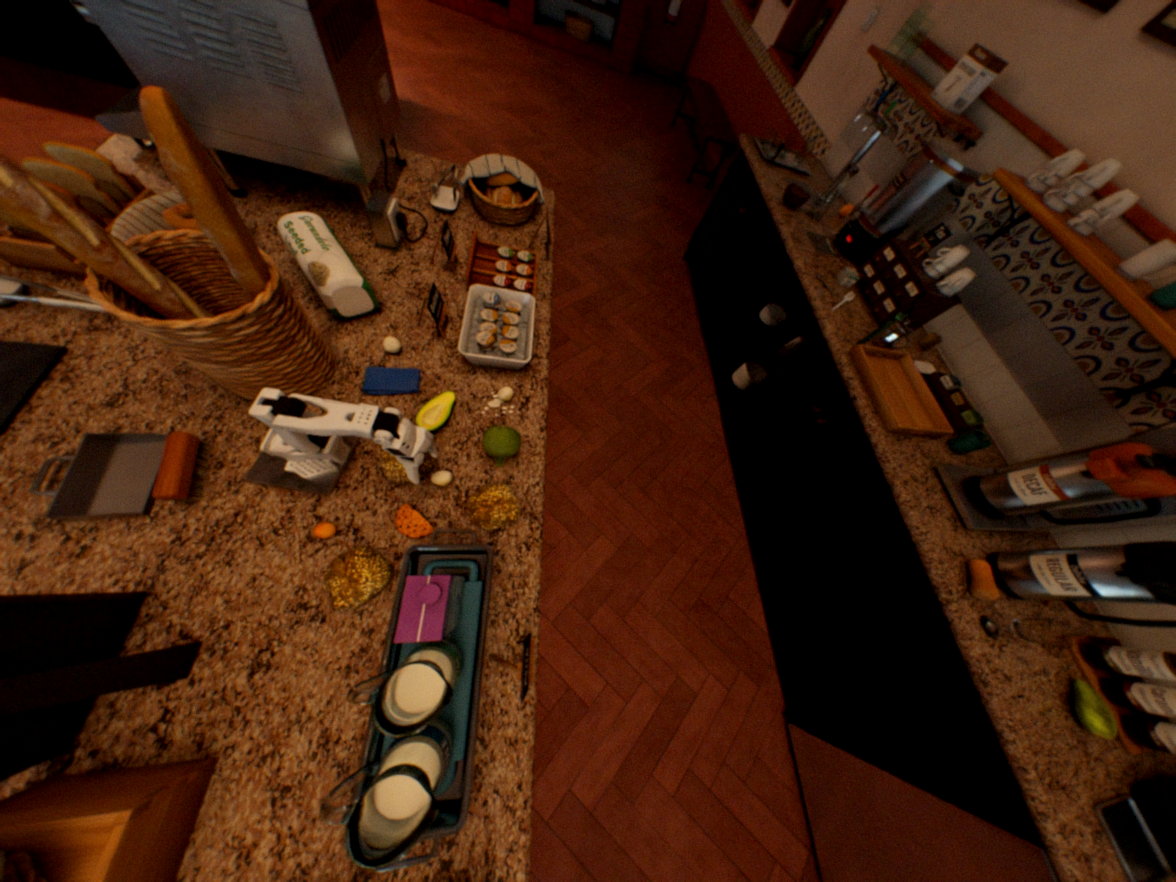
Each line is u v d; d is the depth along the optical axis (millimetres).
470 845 516
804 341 1813
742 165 2185
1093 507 1013
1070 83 1259
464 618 613
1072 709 906
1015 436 1315
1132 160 1114
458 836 517
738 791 1391
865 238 1651
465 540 700
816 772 1358
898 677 1107
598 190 3118
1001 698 866
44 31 1974
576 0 3987
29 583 516
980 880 890
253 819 474
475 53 3682
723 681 1560
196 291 629
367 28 822
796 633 1503
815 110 2427
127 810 374
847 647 1280
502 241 1128
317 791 500
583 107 3792
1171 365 935
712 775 1392
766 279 1936
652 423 2105
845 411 1361
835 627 1328
